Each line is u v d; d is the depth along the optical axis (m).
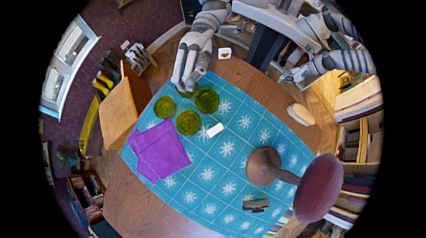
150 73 1.391
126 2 0.337
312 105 1.283
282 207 0.284
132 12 0.590
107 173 1.141
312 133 0.329
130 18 0.651
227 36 1.389
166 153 0.319
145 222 0.277
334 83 1.387
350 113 0.772
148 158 0.307
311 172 0.088
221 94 0.356
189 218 0.288
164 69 1.393
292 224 0.953
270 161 0.296
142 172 0.313
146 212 0.287
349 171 0.605
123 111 0.554
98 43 0.515
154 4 0.726
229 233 0.272
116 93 0.579
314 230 0.791
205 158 0.324
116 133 0.531
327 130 1.208
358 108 0.529
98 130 0.985
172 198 0.301
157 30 1.207
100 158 1.180
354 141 0.775
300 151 0.319
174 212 0.292
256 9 0.272
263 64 0.898
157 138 0.333
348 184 0.408
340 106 1.081
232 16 1.081
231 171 0.316
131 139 0.333
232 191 0.305
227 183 0.310
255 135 0.333
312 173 0.086
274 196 0.295
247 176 0.302
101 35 0.473
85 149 0.783
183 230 0.277
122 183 0.306
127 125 0.538
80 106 0.712
